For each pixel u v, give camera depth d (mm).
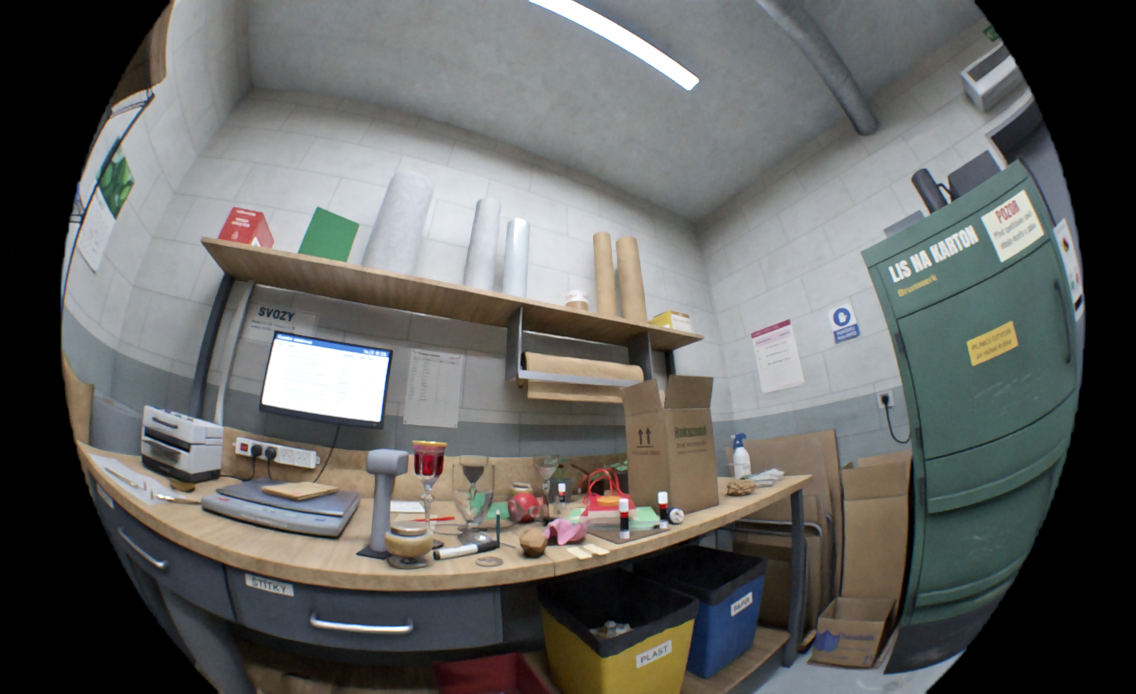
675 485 781
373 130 1403
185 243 756
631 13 1103
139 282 572
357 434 977
